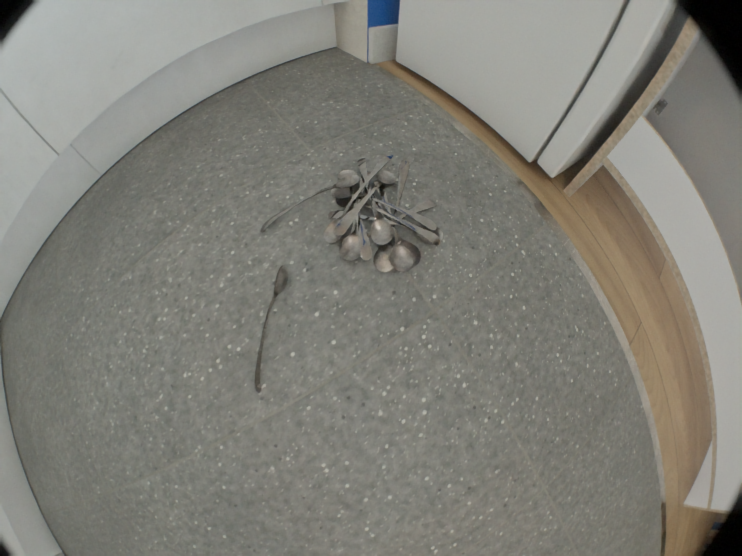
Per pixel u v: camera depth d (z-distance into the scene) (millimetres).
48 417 256
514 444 263
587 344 293
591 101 190
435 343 303
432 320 311
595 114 198
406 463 264
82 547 159
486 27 235
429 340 305
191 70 373
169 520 229
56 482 209
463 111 423
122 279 336
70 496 206
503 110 336
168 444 267
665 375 261
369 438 275
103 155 381
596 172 390
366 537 235
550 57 195
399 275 327
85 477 230
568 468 243
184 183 384
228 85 467
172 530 223
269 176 377
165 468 256
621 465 227
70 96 182
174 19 212
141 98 347
